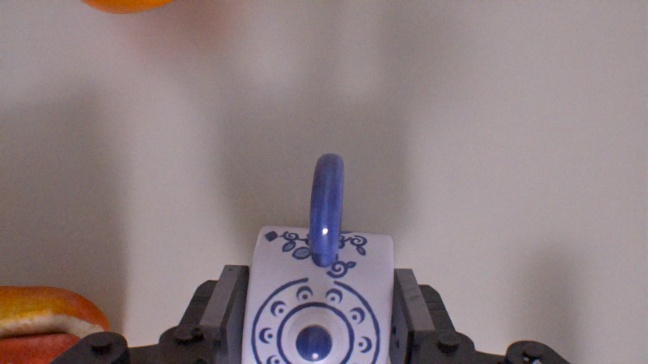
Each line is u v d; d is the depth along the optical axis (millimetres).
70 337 120
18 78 180
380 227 161
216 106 171
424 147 164
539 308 153
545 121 163
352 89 169
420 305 118
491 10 170
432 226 160
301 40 173
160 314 161
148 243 165
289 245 136
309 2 175
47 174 172
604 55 165
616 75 163
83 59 178
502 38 168
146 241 166
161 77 174
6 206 171
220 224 165
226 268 137
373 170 164
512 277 156
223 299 119
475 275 157
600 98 163
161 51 176
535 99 164
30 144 174
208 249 164
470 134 164
